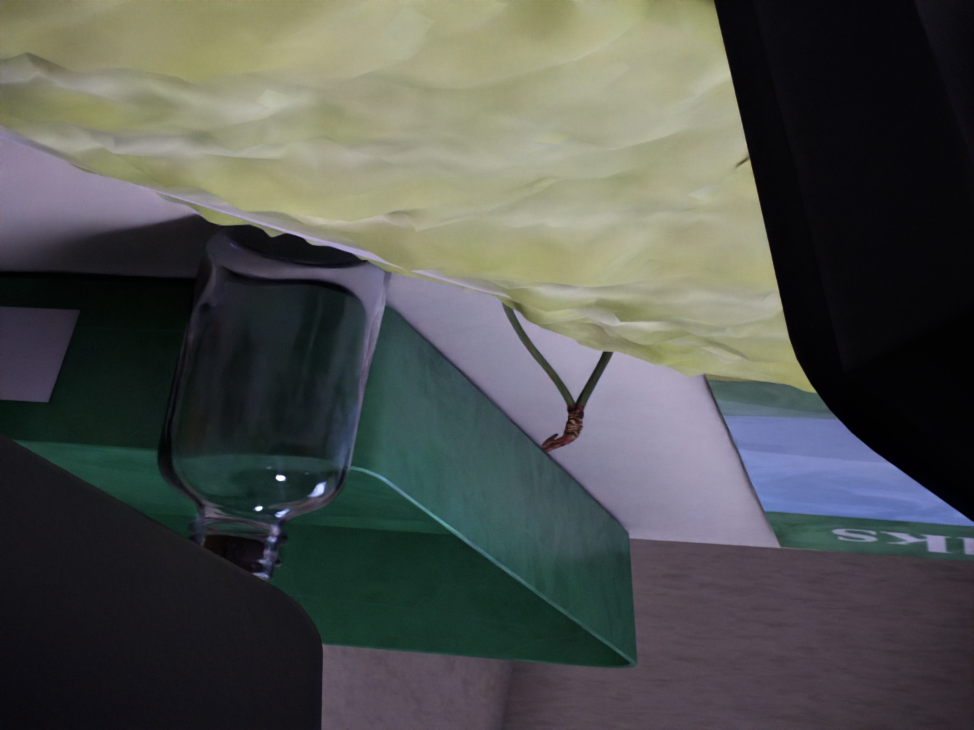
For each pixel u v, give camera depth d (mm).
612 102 152
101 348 609
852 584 1875
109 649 114
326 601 892
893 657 1847
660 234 175
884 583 1869
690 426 706
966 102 70
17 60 150
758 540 857
